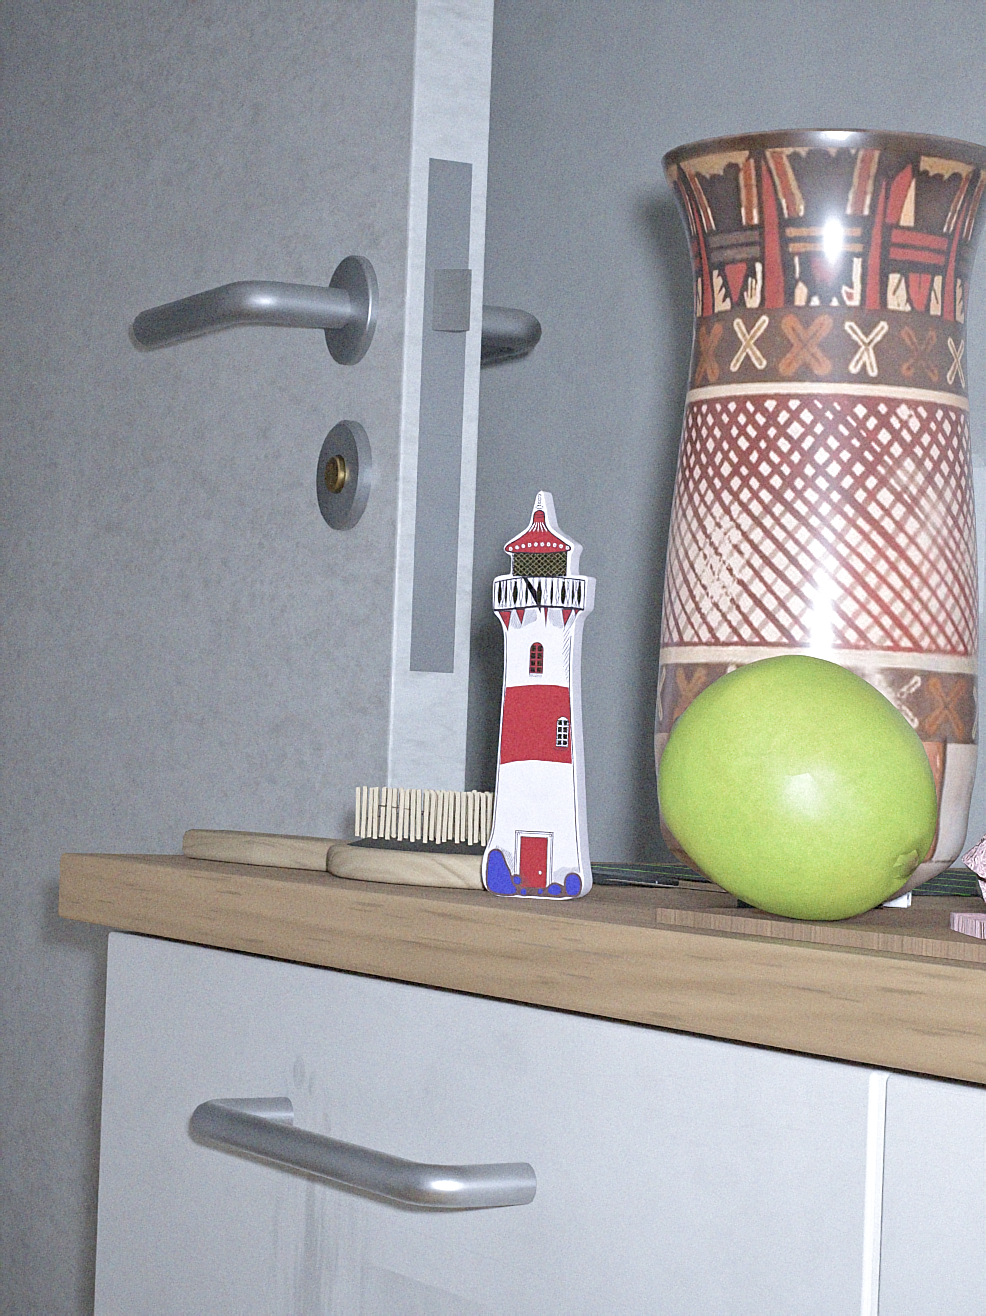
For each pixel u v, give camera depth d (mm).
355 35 1430
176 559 1605
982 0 1401
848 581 855
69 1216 1707
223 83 1578
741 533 865
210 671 1555
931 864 872
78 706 1732
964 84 1410
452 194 1377
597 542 1681
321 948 947
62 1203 1719
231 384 1548
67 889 1138
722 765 743
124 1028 1125
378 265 1395
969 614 879
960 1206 690
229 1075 1041
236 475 1536
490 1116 881
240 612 1523
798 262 864
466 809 1030
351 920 930
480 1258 882
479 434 1805
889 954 708
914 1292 703
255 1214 1018
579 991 810
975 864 752
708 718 750
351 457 1397
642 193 1656
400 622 1364
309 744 1439
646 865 1219
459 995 904
